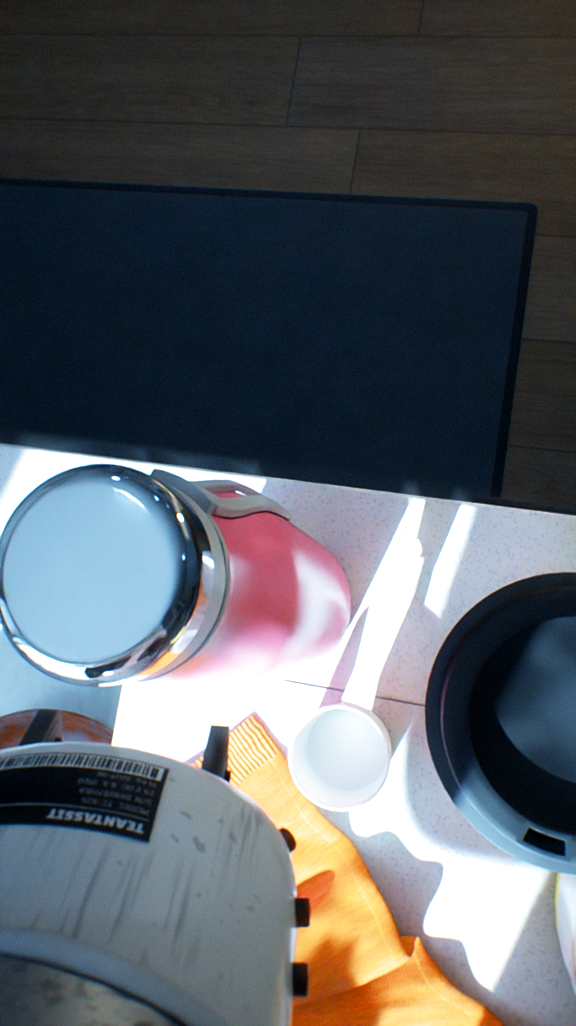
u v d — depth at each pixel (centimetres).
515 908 35.9
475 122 138.2
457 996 35.2
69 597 18.5
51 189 152.1
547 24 138.3
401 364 133.8
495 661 22.8
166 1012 9.0
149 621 18.0
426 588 38.7
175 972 10.4
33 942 8.9
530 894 35.8
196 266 143.8
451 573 38.6
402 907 36.8
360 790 37.2
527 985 35.3
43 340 147.6
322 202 141.0
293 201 142.1
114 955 9.1
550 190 133.9
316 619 29.1
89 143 152.6
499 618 22.3
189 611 18.3
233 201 144.3
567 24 137.6
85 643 18.3
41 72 157.2
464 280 133.8
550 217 133.2
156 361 142.6
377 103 142.3
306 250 140.1
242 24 150.0
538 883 35.8
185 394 140.6
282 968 12.0
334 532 40.0
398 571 35.9
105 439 142.3
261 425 137.0
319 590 29.2
